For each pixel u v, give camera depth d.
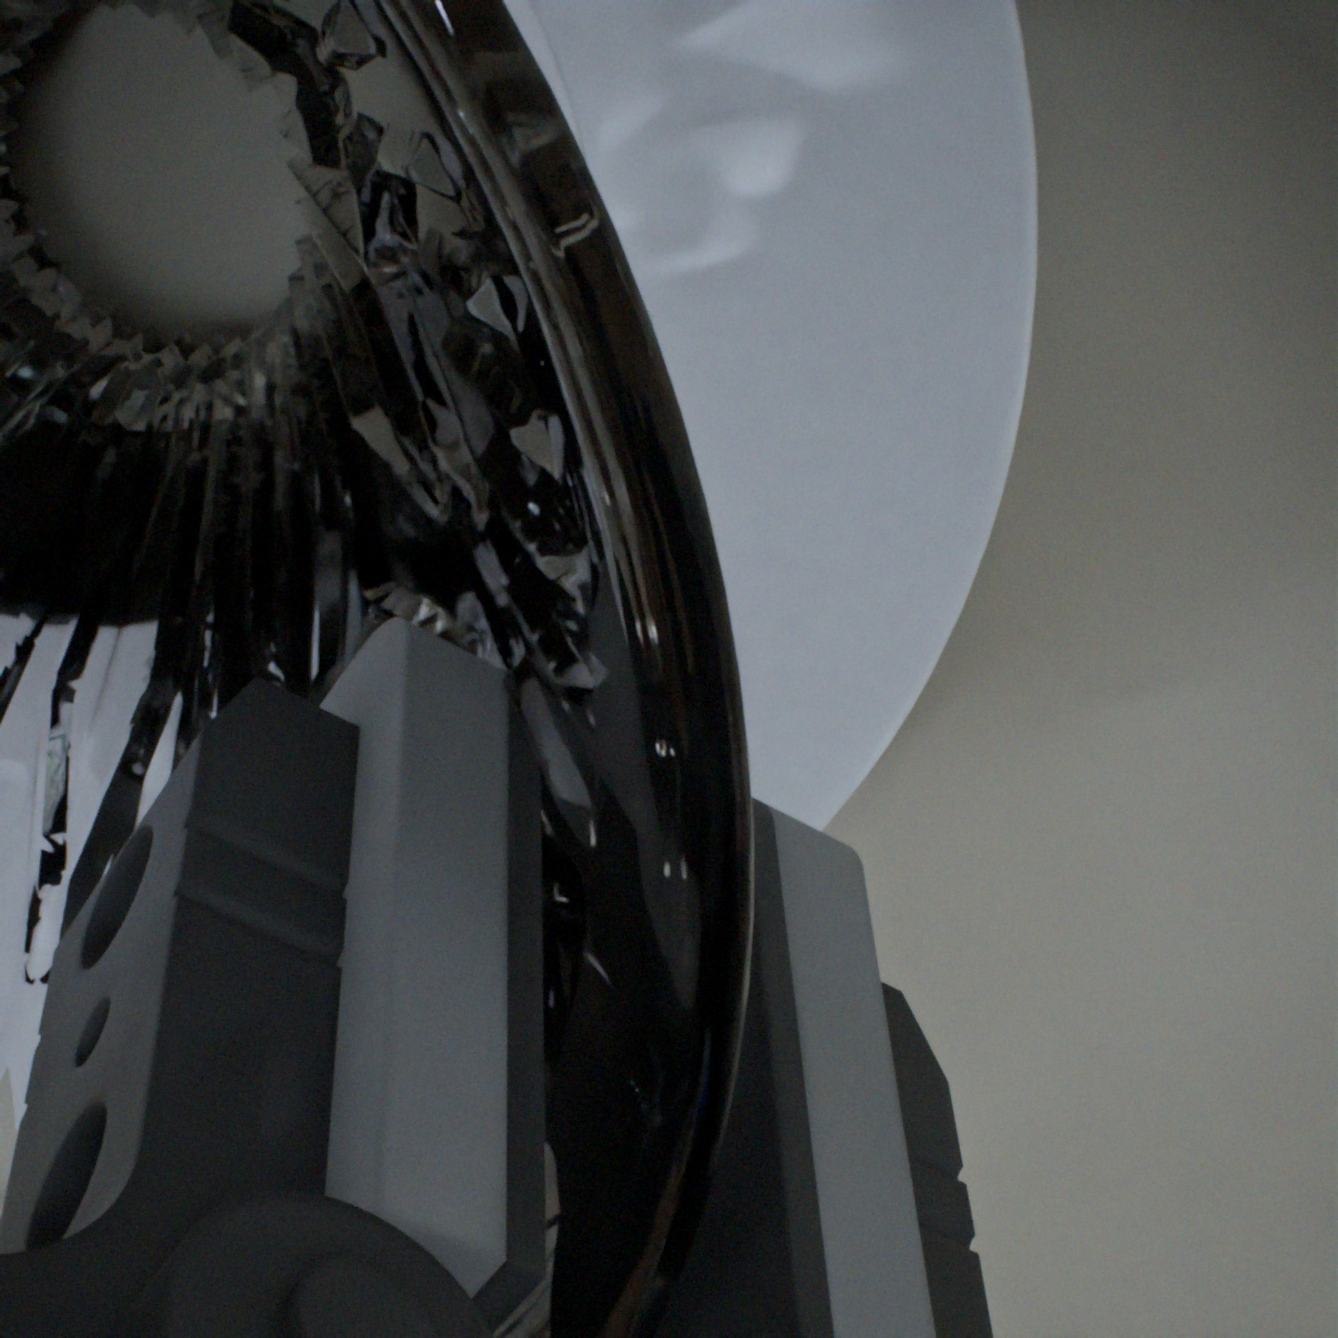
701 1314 0.103
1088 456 0.173
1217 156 0.161
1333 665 0.175
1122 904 0.188
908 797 0.188
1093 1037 0.194
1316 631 0.175
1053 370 0.170
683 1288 0.105
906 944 0.194
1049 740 0.183
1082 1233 0.203
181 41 0.174
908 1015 0.122
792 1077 0.106
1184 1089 0.194
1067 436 0.172
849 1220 0.102
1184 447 0.171
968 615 0.180
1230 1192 0.198
